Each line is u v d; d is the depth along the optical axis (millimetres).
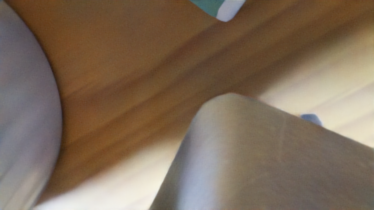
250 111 56
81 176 295
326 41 261
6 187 238
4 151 238
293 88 269
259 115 55
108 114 284
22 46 264
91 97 283
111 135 287
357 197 51
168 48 271
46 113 268
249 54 267
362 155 57
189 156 54
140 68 275
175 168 57
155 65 274
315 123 62
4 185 237
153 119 282
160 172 289
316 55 263
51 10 273
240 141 52
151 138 285
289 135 55
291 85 269
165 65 274
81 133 289
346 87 266
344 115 269
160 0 265
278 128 55
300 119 58
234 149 51
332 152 55
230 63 269
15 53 258
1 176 232
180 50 271
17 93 250
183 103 278
